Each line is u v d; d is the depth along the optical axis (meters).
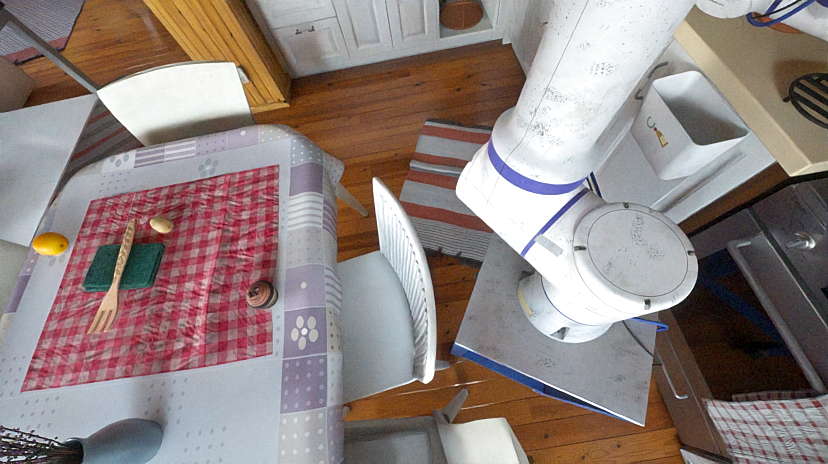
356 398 0.876
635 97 0.966
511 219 0.494
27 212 1.603
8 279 1.009
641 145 0.880
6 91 2.284
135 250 0.795
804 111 0.588
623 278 0.396
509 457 0.468
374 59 2.148
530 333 0.638
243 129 0.952
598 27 0.275
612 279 0.397
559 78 0.327
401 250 0.764
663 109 0.753
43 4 3.179
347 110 1.995
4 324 0.749
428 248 1.519
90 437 0.510
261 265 0.754
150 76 0.972
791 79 0.650
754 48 0.699
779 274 0.662
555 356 0.615
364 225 1.617
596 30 0.277
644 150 0.872
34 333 0.740
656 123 0.792
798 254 0.623
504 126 0.438
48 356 0.709
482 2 2.141
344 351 0.937
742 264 0.695
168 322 0.715
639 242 0.414
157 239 0.820
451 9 2.151
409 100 1.975
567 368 0.604
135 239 0.828
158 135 1.084
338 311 0.781
